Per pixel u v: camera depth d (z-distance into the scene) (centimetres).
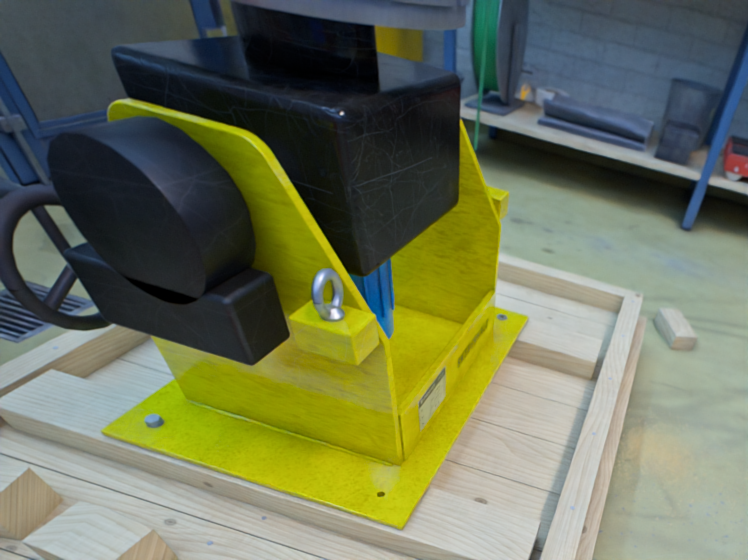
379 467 63.4
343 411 58.7
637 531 86.9
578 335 96.2
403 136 49.1
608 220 191.5
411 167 52.5
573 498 66.9
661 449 103.3
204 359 58.3
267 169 38.7
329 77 45.2
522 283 115.3
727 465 103.4
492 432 79.8
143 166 32.9
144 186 33.6
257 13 42.0
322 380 55.5
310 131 41.0
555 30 209.5
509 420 82.5
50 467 61.6
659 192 228.4
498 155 225.2
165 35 151.6
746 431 112.7
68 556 48.1
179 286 39.7
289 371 55.9
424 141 53.5
